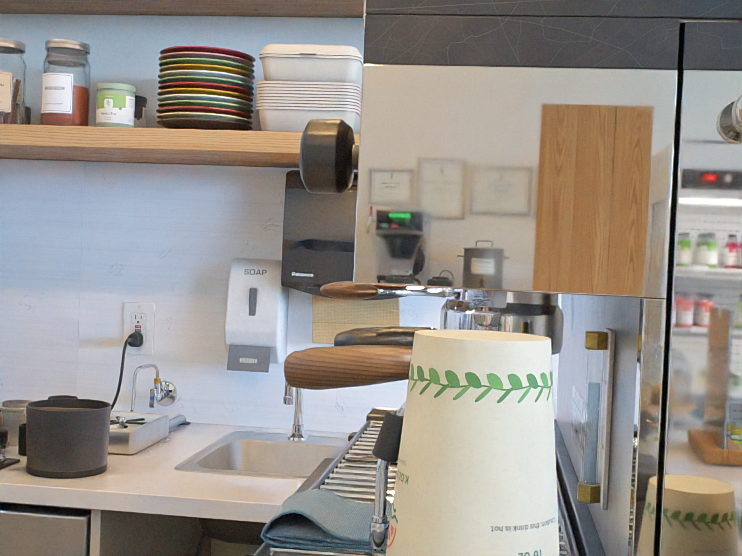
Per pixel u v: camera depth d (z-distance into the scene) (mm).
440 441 424
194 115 1880
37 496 1533
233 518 1493
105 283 2180
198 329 2155
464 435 420
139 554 1724
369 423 1196
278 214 2128
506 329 724
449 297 746
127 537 1663
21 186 2202
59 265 2194
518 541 419
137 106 2040
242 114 1926
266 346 2051
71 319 2192
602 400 678
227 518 1494
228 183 2141
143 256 2168
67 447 1583
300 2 2000
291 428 2131
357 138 1813
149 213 2165
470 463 418
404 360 769
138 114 2042
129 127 1920
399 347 778
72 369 2193
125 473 1643
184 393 2161
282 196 2126
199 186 2149
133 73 2177
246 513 1490
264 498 1516
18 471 1624
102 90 1903
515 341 423
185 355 2159
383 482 626
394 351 774
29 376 2207
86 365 2189
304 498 711
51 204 2194
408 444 439
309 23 2125
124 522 1646
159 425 1916
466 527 416
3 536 1563
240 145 1841
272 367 2135
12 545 1561
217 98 1885
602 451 664
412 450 435
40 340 2202
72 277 2190
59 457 1582
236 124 1909
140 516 1720
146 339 2165
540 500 427
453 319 746
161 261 2163
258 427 2134
